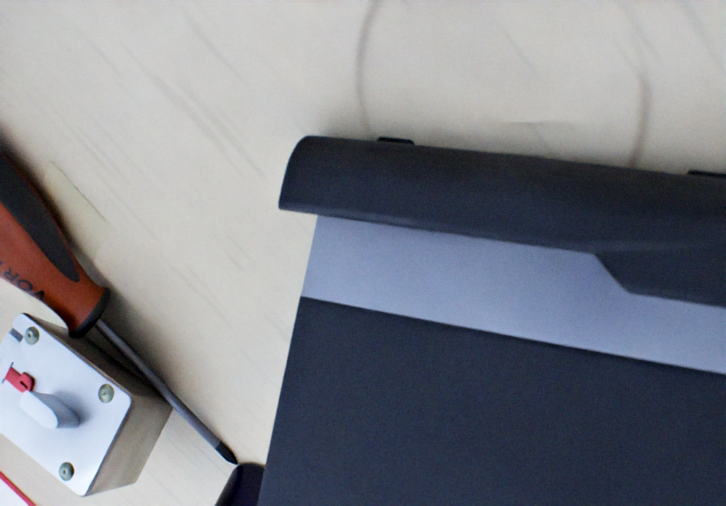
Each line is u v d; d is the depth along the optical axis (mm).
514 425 123
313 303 143
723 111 109
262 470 231
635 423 116
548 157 128
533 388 124
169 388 222
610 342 121
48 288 192
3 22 165
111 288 211
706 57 106
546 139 126
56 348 185
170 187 174
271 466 137
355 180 126
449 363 130
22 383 182
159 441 256
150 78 156
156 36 148
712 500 108
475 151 126
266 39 138
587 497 116
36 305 238
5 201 180
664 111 114
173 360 219
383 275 139
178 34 146
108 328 209
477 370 128
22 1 158
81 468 179
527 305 128
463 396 128
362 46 130
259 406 214
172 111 159
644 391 117
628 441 116
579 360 122
